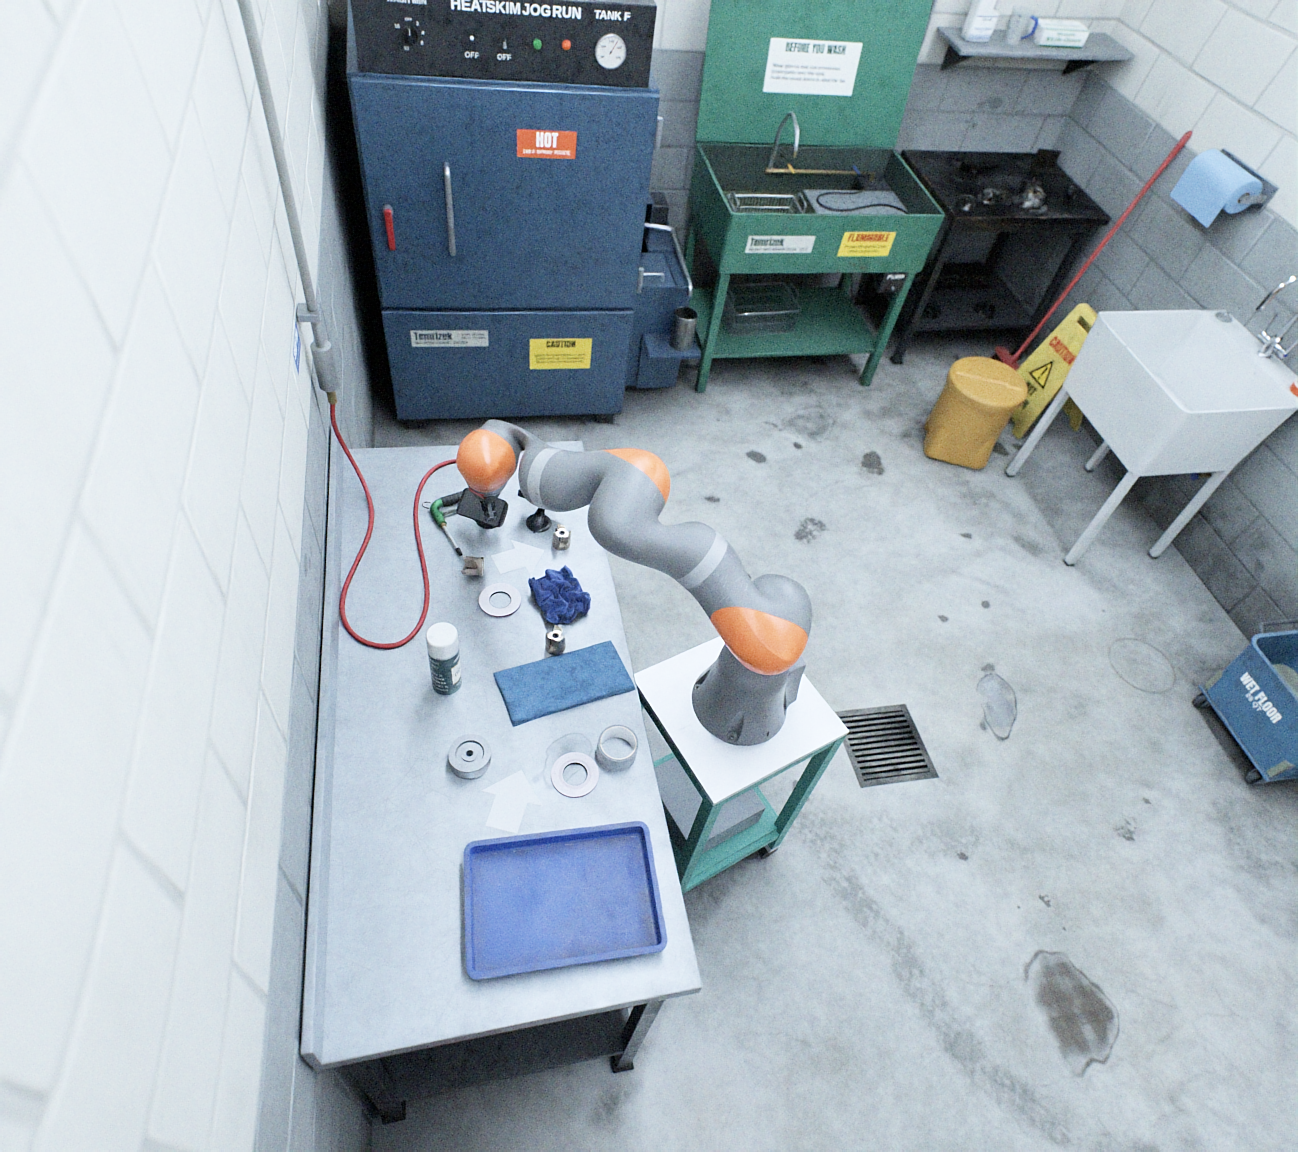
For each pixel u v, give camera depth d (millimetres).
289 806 1460
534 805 1805
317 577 1921
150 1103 813
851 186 4183
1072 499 4050
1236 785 3142
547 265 3260
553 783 1835
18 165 701
